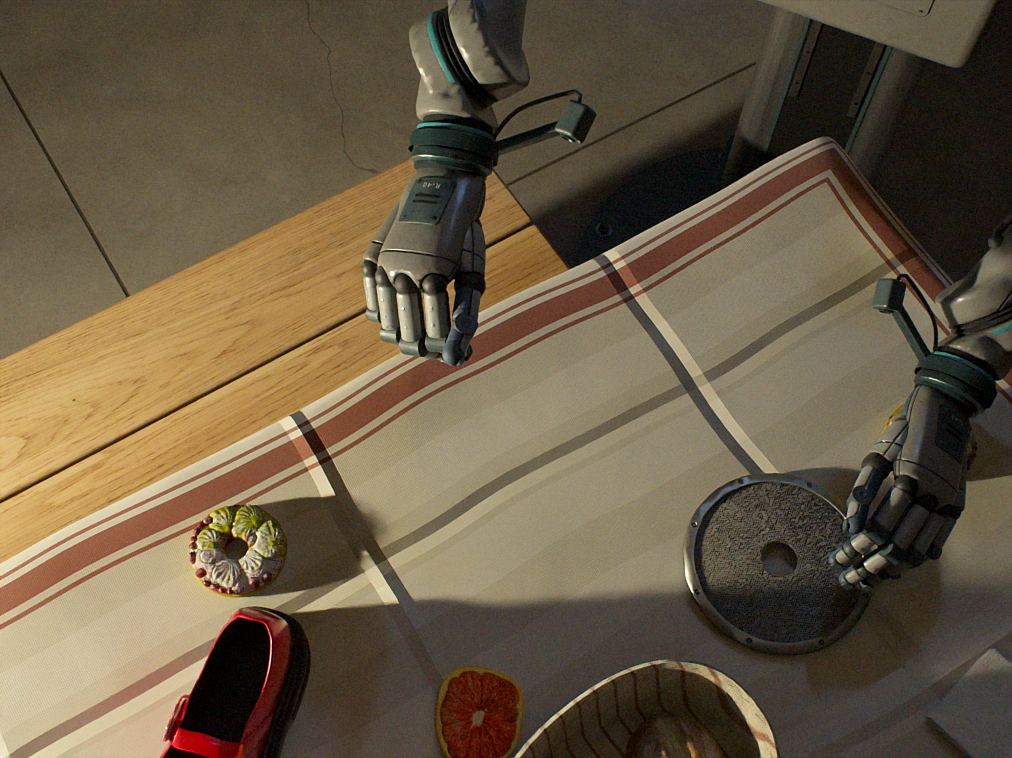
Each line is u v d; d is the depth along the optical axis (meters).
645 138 2.295
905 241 1.313
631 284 1.285
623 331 1.264
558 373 1.242
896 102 1.750
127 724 1.089
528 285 1.634
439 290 0.957
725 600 1.140
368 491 1.185
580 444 1.211
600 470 1.201
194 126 2.278
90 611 1.128
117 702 1.096
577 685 1.114
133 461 1.516
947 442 1.088
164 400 1.551
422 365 1.236
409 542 1.165
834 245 1.312
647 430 1.219
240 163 2.247
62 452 1.518
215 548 1.140
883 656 1.132
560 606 1.143
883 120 1.782
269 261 1.638
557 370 1.244
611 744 1.086
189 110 2.293
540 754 1.042
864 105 1.767
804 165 1.344
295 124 2.286
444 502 1.182
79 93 2.302
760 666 1.125
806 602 1.139
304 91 2.318
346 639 1.125
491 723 1.092
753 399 1.237
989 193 2.265
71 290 2.129
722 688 1.055
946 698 1.106
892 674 1.126
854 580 1.090
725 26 2.411
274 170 2.243
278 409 1.550
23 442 1.522
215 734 1.066
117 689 1.101
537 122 2.303
